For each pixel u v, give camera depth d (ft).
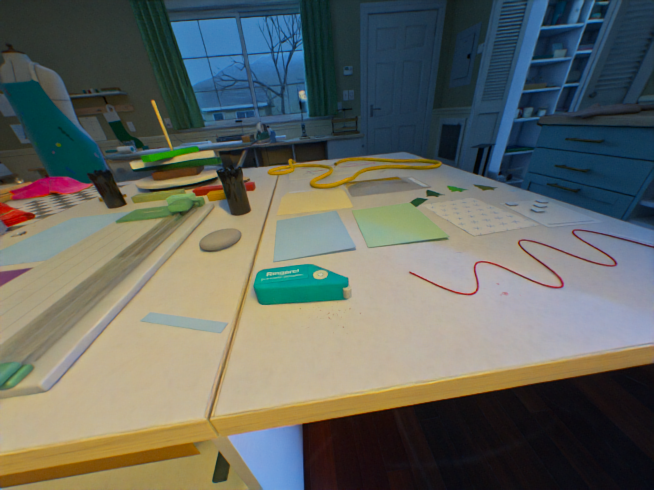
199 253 1.084
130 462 1.250
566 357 0.521
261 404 0.485
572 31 7.374
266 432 1.255
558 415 2.801
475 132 8.553
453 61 10.047
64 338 0.638
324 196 1.639
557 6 7.266
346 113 11.011
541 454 2.511
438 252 0.926
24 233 1.508
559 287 0.699
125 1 8.409
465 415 2.881
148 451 1.221
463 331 0.599
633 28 4.493
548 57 7.447
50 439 0.461
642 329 0.562
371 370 0.529
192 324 0.696
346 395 0.487
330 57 9.767
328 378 0.521
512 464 2.462
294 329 0.649
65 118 5.380
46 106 5.125
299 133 11.208
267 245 1.097
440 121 11.433
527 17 6.911
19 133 9.965
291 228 1.229
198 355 0.601
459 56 9.627
